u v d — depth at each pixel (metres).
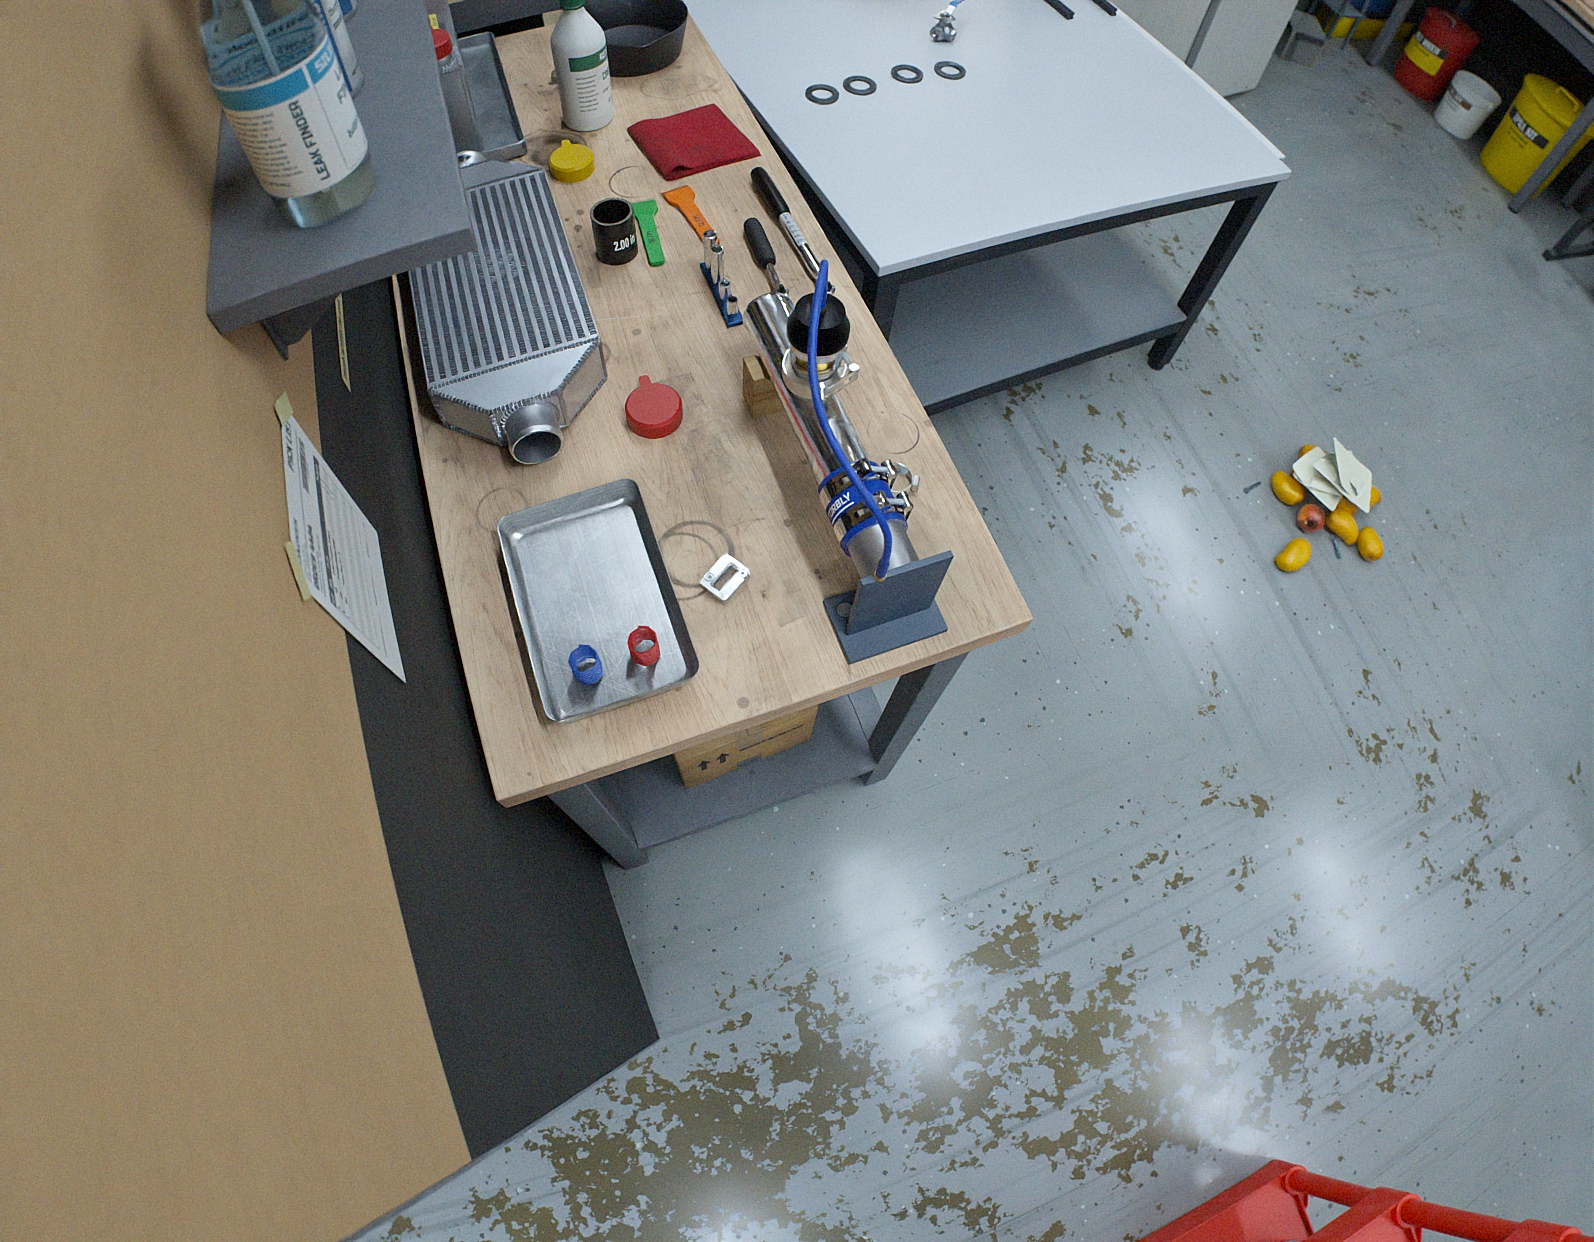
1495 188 2.948
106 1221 0.175
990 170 1.541
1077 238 2.178
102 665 0.280
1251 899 1.737
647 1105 1.532
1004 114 1.624
